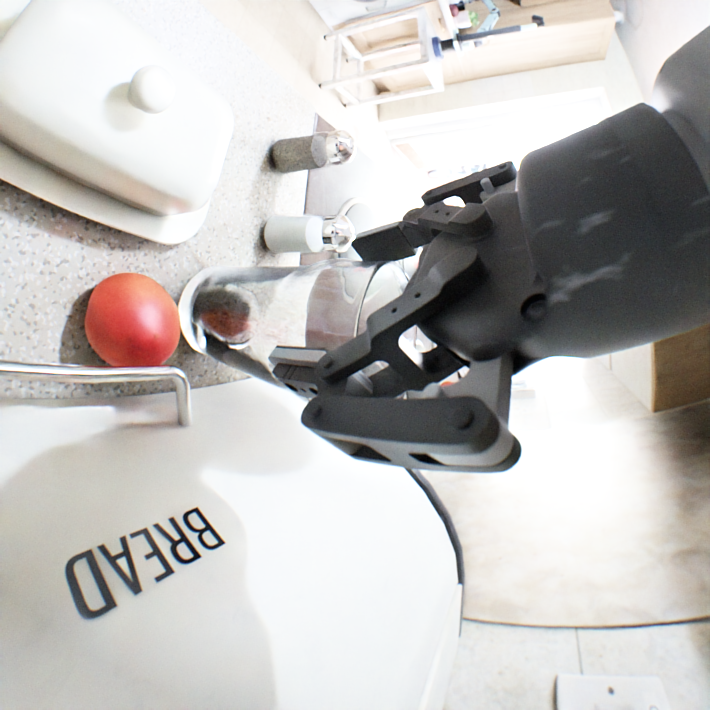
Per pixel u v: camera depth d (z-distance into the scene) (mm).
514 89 2711
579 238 67
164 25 196
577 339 67
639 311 59
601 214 66
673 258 55
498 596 125
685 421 380
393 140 3247
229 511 72
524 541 208
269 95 313
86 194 126
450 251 121
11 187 88
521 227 109
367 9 2056
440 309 93
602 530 189
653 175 62
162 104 123
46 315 91
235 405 153
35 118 78
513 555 186
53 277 101
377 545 91
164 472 72
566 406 652
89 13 99
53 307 96
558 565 152
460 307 89
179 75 152
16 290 79
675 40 1599
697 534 117
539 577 141
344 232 256
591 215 68
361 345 93
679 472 242
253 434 131
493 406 59
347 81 2024
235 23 1388
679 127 69
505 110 2828
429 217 144
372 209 518
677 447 308
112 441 71
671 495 201
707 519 130
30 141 84
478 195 168
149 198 140
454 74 2814
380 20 2082
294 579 53
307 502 99
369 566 76
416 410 61
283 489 100
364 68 2821
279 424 152
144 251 163
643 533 157
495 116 2889
